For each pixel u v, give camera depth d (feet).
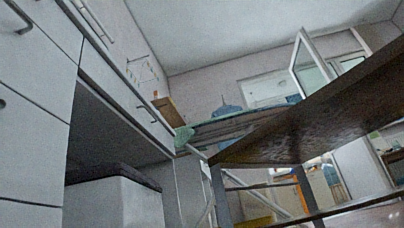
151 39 10.293
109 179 2.097
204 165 6.740
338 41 11.819
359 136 3.020
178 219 3.598
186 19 9.714
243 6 9.658
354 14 11.123
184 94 12.125
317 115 1.971
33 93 1.246
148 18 9.269
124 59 7.018
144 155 3.692
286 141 2.454
